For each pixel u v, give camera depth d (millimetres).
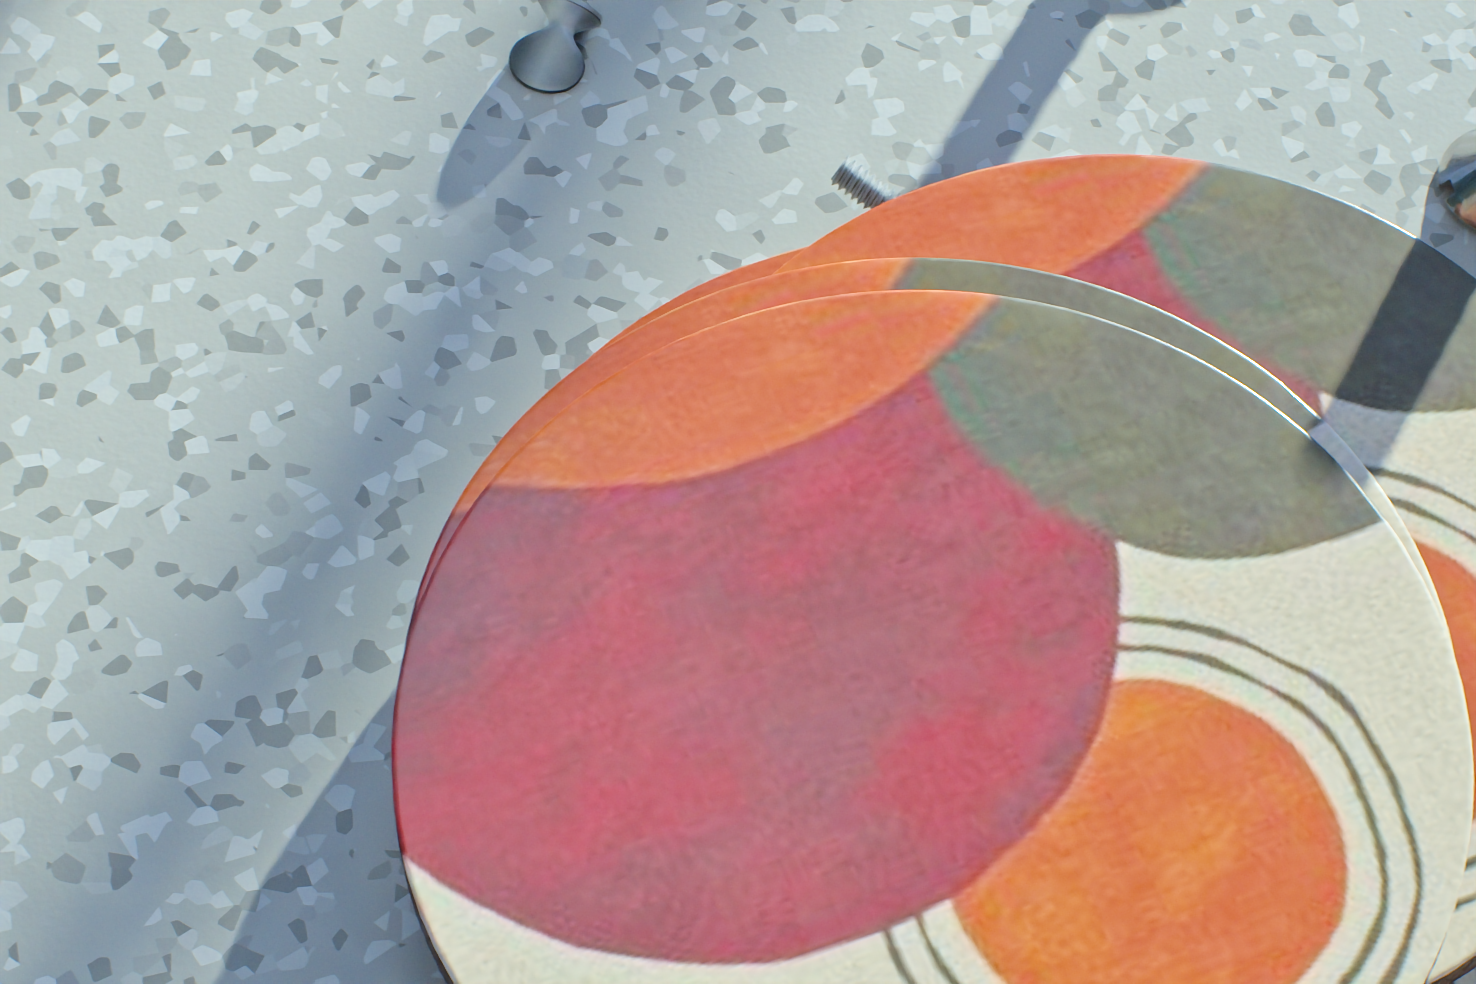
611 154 401
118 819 360
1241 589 349
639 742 340
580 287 392
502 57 408
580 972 329
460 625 346
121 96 405
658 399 359
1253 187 381
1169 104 405
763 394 360
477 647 345
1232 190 381
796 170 400
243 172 400
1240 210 380
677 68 407
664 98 405
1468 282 376
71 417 384
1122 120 404
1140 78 407
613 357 366
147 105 404
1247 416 359
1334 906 332
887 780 339
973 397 359
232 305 391
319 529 377
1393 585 349
